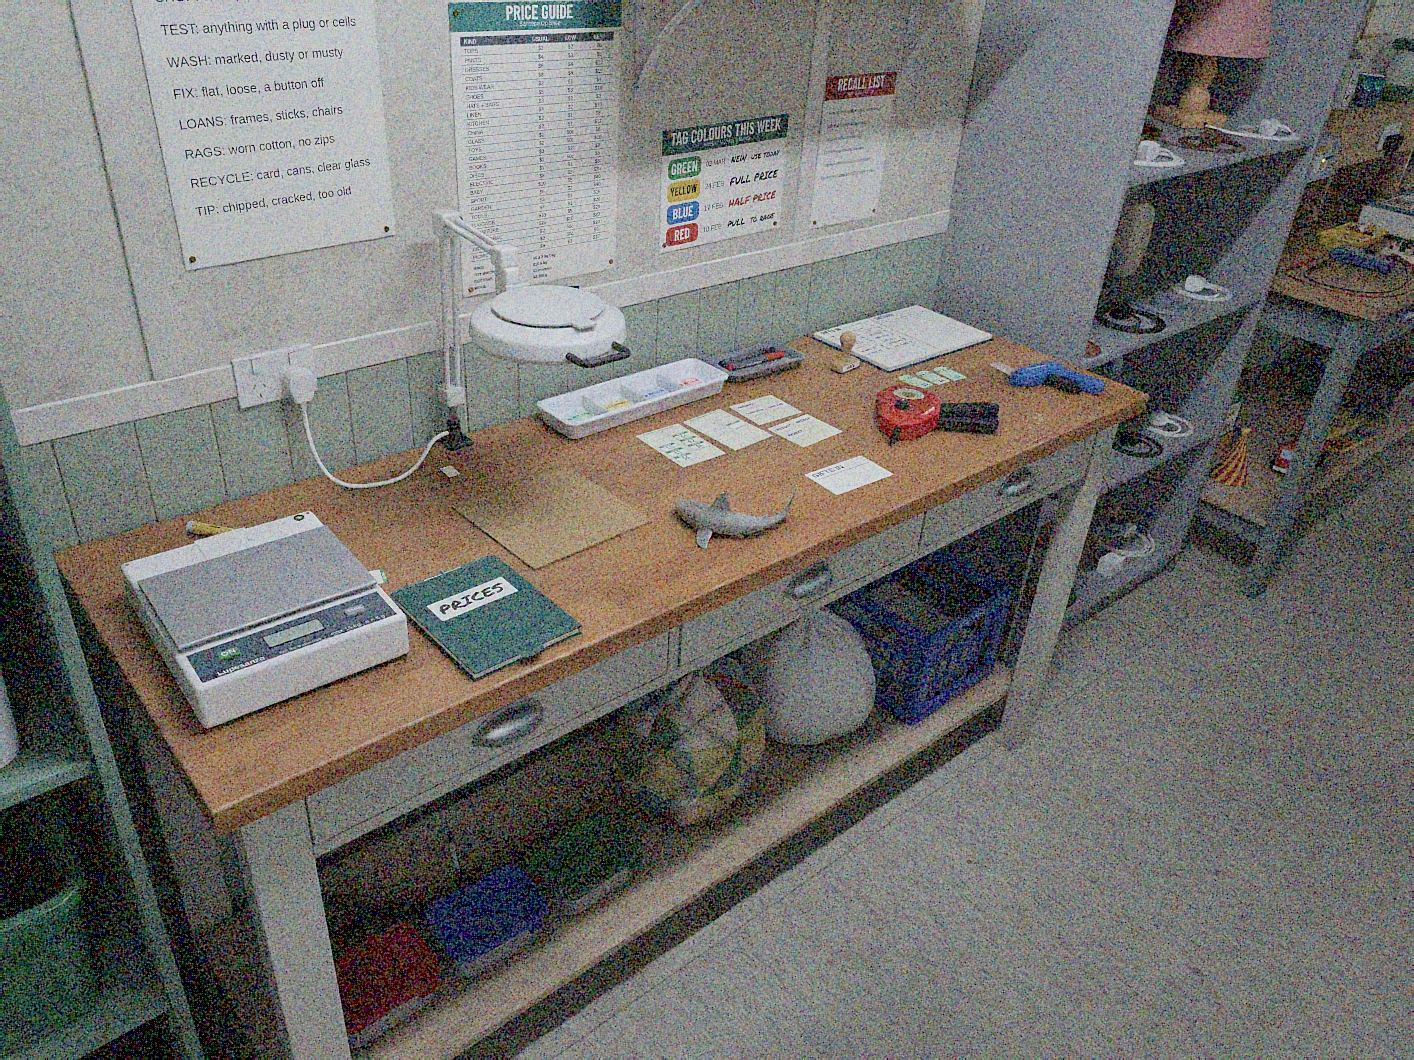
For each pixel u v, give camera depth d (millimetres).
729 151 1941
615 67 1714
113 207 1337
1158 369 3095
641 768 2022
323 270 1547
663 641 1501
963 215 2409
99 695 1599
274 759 1151
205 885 1792
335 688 1252
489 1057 1833
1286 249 3043
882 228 2304
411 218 1601
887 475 1768
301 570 1320
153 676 1252
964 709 2423
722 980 1985
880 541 1762
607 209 1822
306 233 1506
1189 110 2632
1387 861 2325
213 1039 1833
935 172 2349
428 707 1234
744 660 2292
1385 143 3381
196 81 1335
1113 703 2722
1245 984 2042
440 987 1761
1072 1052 1903
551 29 1614
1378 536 3517
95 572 1418
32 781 1106
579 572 1482
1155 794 2457
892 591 2617
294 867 1229
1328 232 3135
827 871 2214
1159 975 2048
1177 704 2733
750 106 1931
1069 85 2133
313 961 1315
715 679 2033
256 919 1257
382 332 1645
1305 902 2217
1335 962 2096
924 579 2595
